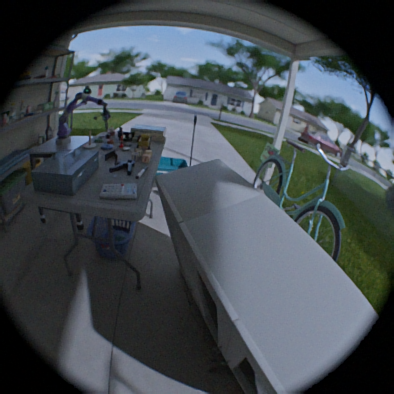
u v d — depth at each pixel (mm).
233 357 561
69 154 798
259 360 301
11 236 1188
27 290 873
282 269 486
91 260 1305
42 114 1516
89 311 954
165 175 970
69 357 634
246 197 757
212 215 700
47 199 623
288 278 459
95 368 642
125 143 1314
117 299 1093
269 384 254
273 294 433
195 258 587
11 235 1197
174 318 1066
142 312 1058
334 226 1130
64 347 675
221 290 467
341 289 382
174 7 1397
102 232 1536
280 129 2498
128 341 862
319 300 382
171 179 931
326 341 285
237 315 406
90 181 797
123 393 557
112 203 688
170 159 2437
